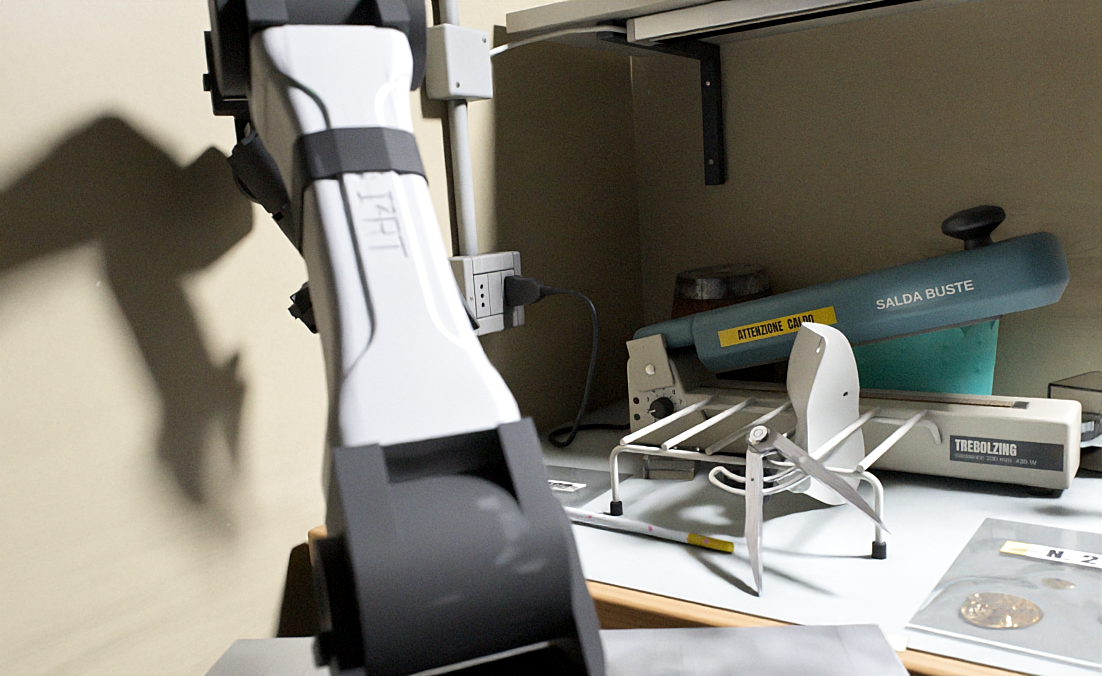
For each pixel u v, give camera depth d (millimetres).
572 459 973
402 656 273
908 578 628
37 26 622
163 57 698
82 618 663
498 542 281
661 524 763
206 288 736
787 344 878
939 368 907
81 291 654
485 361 322
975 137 1034
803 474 670
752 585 633
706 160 1203
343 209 338
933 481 826
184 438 725
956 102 1039
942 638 543
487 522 283
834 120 1120
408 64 389
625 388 1285
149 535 704
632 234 1284
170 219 708
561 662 300
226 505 759
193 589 737
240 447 768
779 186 1173
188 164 718
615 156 1239
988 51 1012
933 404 828
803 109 1139
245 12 384
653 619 610
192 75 718
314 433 832
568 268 1157
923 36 1047
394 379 304
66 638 655
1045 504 751
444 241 965
